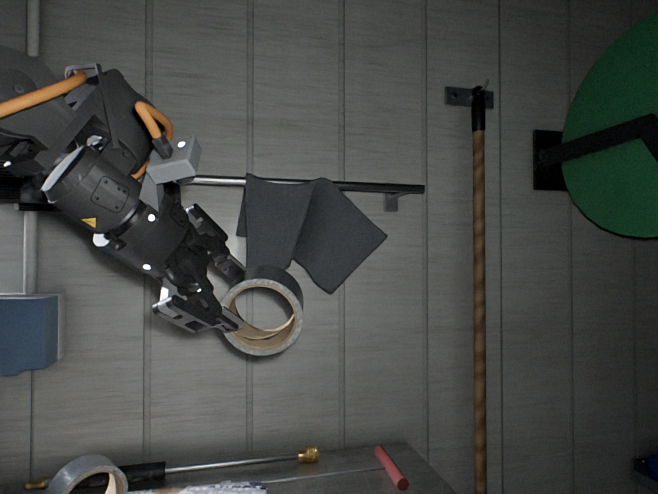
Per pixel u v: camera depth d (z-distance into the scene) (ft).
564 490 3.096
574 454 3.121
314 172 2.699
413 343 2.839
